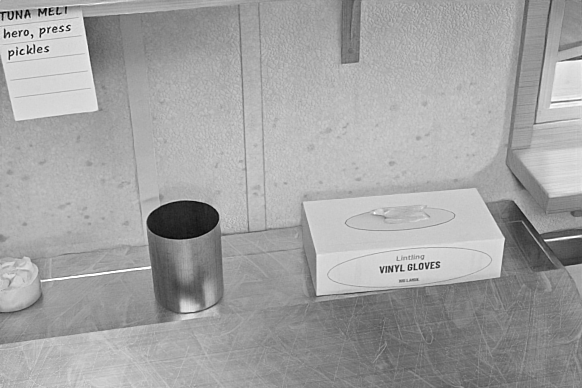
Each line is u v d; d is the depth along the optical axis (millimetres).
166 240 1134
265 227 1359
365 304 1177
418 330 1163
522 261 1277
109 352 1116
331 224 1238
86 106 879
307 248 1269
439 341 1156
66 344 1118
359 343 1147
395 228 1228
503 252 1295
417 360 1140
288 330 1150
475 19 1257
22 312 1194
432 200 1286
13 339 1150
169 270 1158
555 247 1446
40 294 1219
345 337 1150
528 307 1192
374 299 1182
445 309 1182
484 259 1221
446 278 1229
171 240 1132
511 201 1405
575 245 1452
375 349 1144
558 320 1185
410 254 1201
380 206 1274
